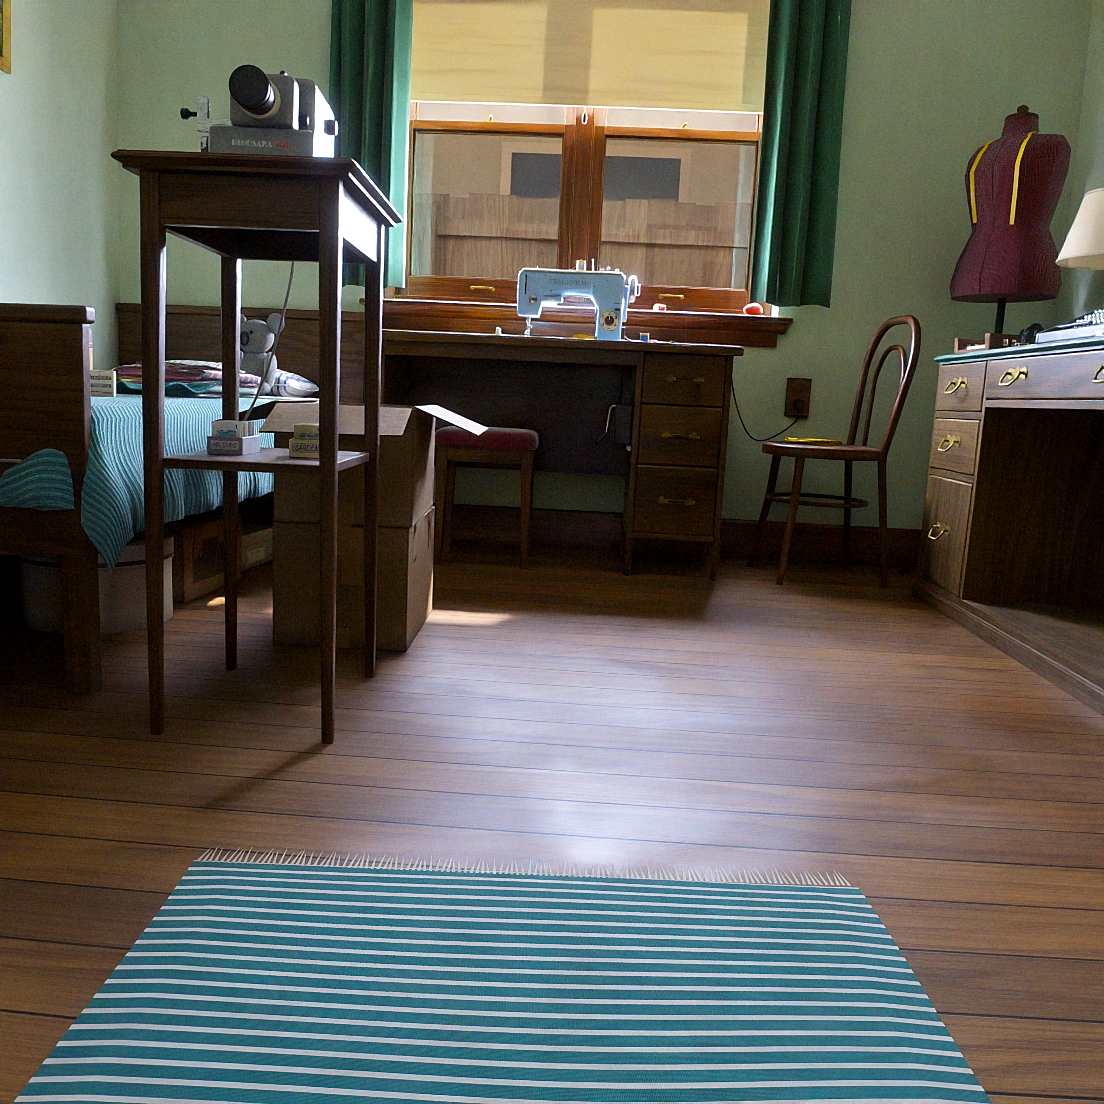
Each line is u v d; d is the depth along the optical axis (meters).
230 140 1.417
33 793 1.259
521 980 0.902
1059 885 1.142
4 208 2.797
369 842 1.176
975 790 1.430
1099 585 2.554
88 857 1.098
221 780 1.336
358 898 1.034
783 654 2.182
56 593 2.027
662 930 1.000
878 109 3.261
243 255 1.714
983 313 3.354
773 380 3.436
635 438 2.990
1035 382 2.201
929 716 1.778
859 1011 0.876
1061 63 3.200
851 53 3.236
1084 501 2.519
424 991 0.877
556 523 3.548
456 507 3.565
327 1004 0.850
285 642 2.047
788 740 1.614
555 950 0.954
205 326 3.482
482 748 1.511
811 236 3.262
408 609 2.045
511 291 3.593
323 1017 0.832
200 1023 0.814
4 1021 0.806
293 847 1.152
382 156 3.316
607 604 2.628
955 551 2.640
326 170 1.333
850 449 2.964
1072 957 0.986
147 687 1.723
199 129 1.462
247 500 2.477
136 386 2.164
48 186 3.015
